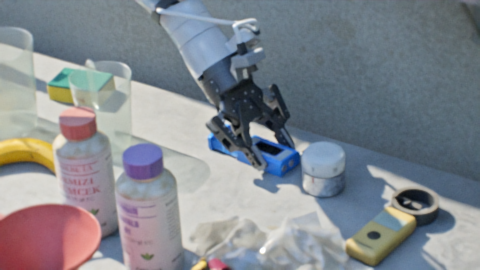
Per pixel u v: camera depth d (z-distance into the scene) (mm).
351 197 1352
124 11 1716
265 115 1429
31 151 1433
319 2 1475
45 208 1137
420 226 1286
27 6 1857
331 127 1582
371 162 1426
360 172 1404
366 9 1434
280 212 1328
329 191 1347
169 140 1500
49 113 1588
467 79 1395
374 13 1430
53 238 1131
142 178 1132
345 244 1234
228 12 1585
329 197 1354
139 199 1133
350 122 1555
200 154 1463
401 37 1424
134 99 1617
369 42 1460
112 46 1777
